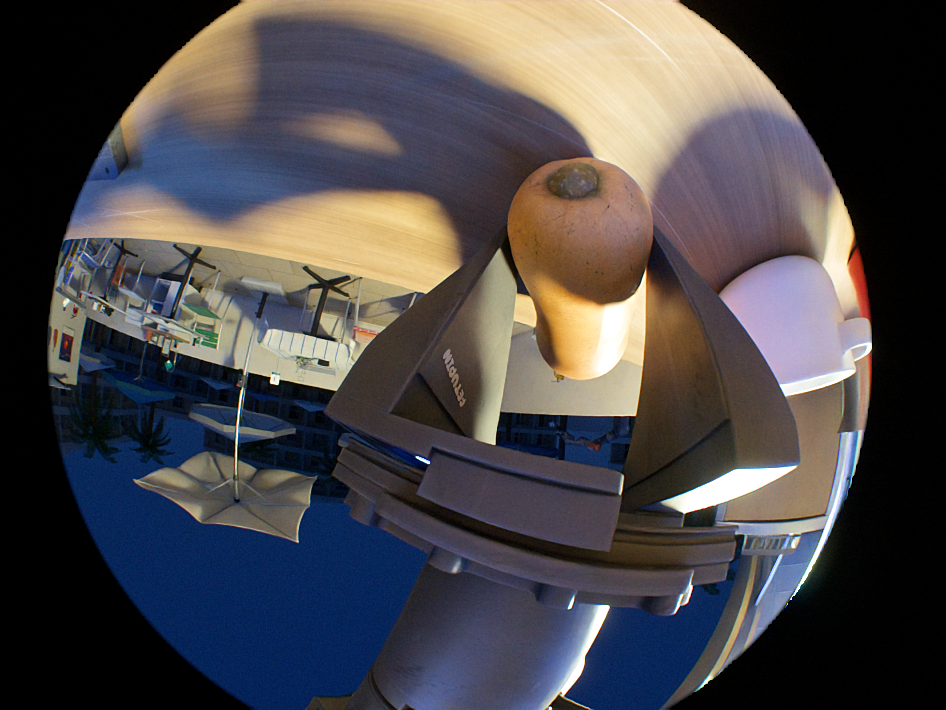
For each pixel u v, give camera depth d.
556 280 0.064
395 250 0.129
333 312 2.847
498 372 0.089
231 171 0.059
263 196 0.079
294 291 2.270
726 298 0.084
